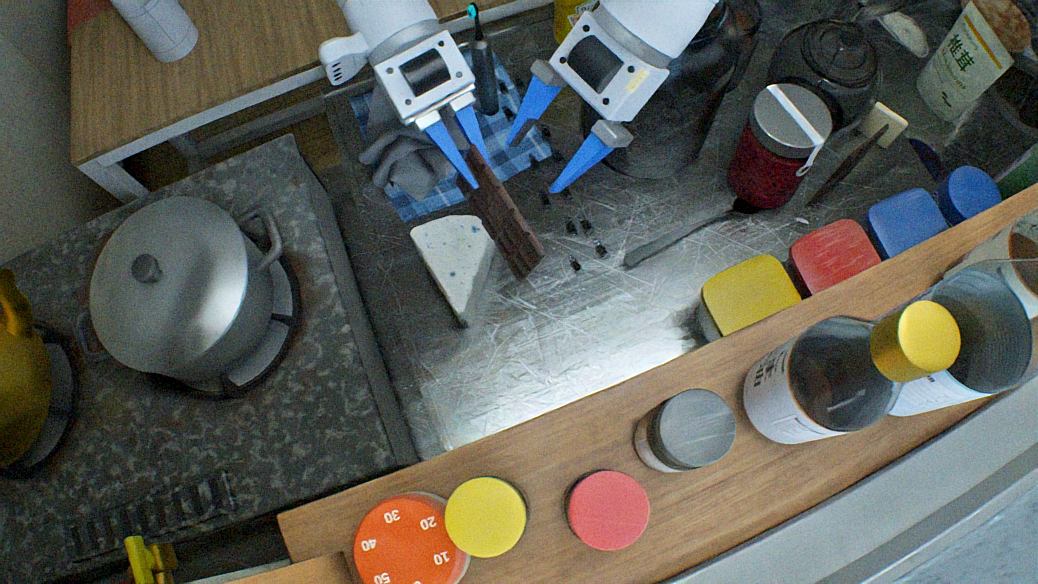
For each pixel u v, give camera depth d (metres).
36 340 0.643
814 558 0.359
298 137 1.720
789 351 0.318
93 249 0.748
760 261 0.621
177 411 0.674
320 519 0.395
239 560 0.784
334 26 1.037
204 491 0.634
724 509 0.386
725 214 0.715
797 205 0.731
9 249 1.030
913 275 0.431
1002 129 0.945
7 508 0.638
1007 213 0.444
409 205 0.751
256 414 0.671
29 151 1.192
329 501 0.399
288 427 0.665
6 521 0.633
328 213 0.868
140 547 0.547
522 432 0.409
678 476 0.395
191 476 0.649
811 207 0.729
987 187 0.631
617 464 0.400
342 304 0.711
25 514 0.636
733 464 0.395
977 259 0.363
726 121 0.772
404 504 0.358
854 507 0.368
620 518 0.301
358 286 0.908
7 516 0.635
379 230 0.743
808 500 0.384
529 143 0.770
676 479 0.394
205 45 1.043
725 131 0.768
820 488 0.386
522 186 0.754
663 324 0.691
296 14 1.053
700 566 0.371
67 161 1.348
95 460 0.657
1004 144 0.935
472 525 0.303
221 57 1.031
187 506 0.629
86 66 1.051
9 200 1.072
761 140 0.628
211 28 1.056
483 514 0.304
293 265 0.727
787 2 0.835
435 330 0.700
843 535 0.362
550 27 0.831
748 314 0.604
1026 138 0.937
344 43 0.514
